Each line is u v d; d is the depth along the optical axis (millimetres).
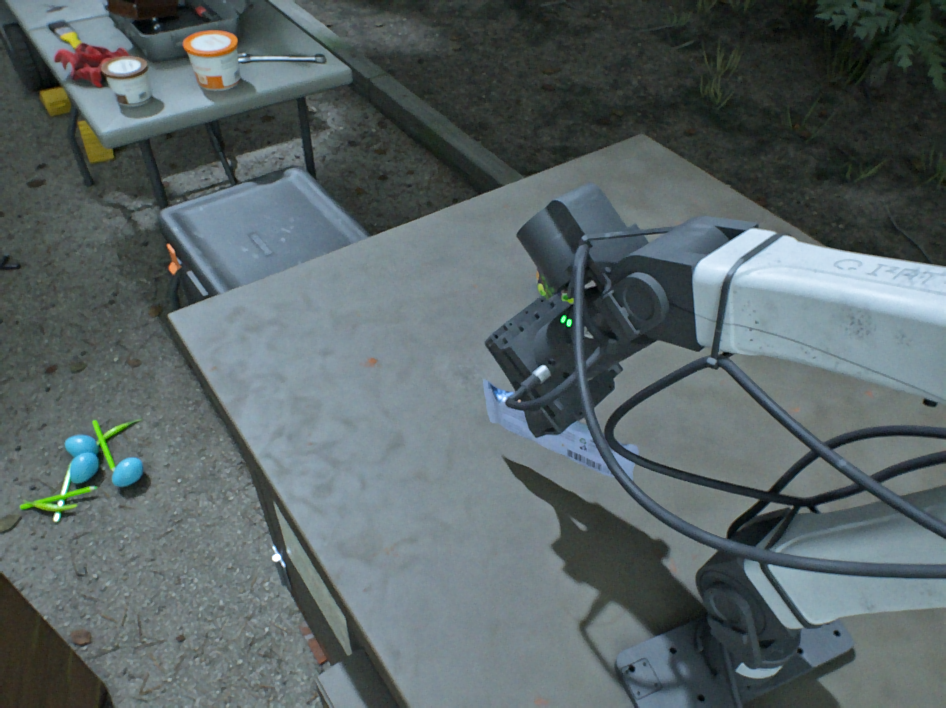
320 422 755
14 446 1839
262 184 1663
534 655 598
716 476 732
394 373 808
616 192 1079
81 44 1682
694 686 577
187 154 2811
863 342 353
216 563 1646
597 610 628
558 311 605
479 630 611
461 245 973
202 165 2763
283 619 1564
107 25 1855
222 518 1726
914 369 339
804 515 495
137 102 1574
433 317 873
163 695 1446
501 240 985
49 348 2076
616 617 624
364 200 2652
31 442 1850
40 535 1669
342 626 963
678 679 580
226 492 1775
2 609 1081
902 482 737
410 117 2921
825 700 585
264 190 1647
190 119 1588
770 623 494
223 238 1519
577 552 665
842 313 355
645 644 598
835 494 477
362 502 691
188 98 1614
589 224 487
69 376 2008
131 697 1441
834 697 587
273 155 2835
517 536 674
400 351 831
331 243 1525
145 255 2381
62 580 1601
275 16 1944
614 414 494
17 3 1923
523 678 585
